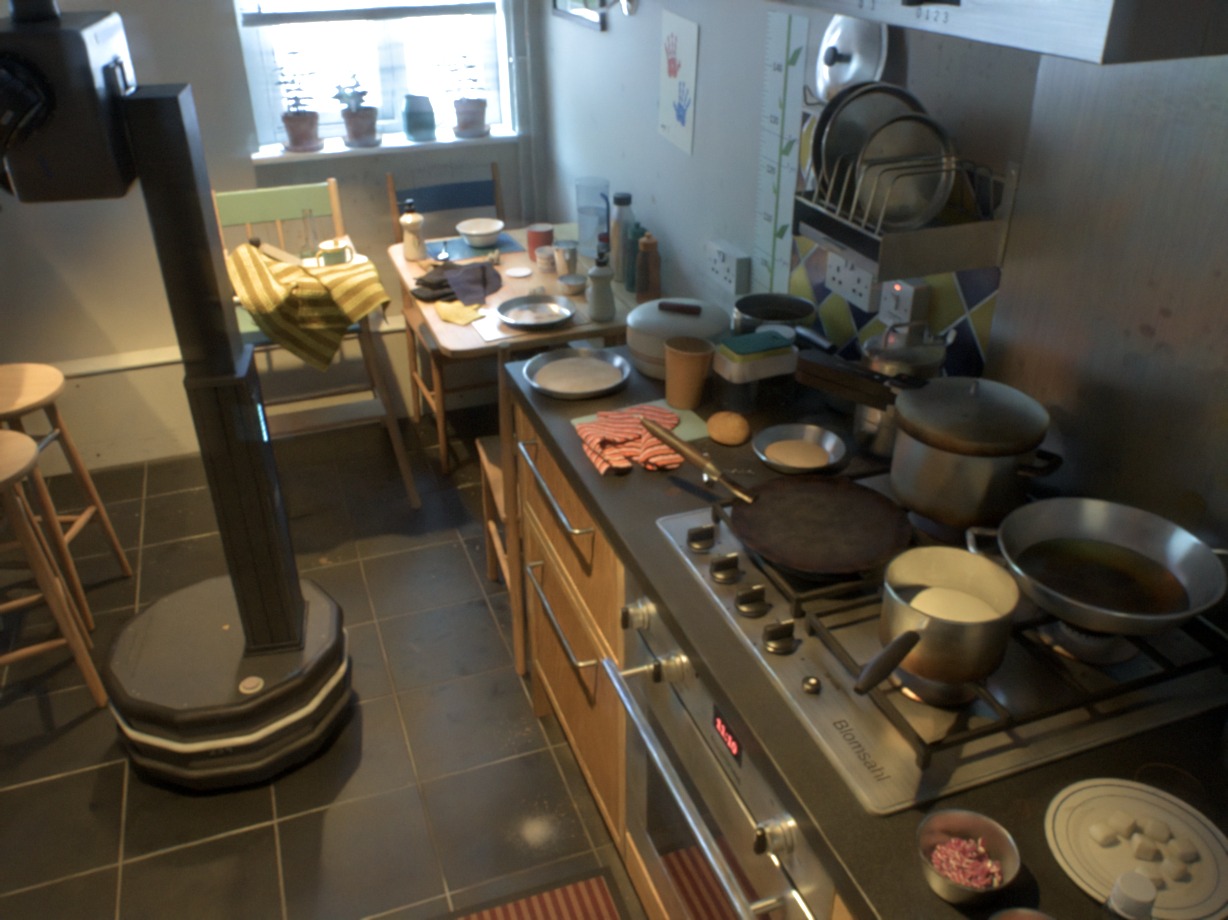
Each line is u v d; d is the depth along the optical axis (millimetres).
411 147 3393
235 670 2196
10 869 2067
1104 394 1357
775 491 1454
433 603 2816
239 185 3335
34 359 3367
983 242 1484
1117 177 1274
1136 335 1290
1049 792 1039
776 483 1470
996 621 1068
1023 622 1199
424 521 3180
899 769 1060
